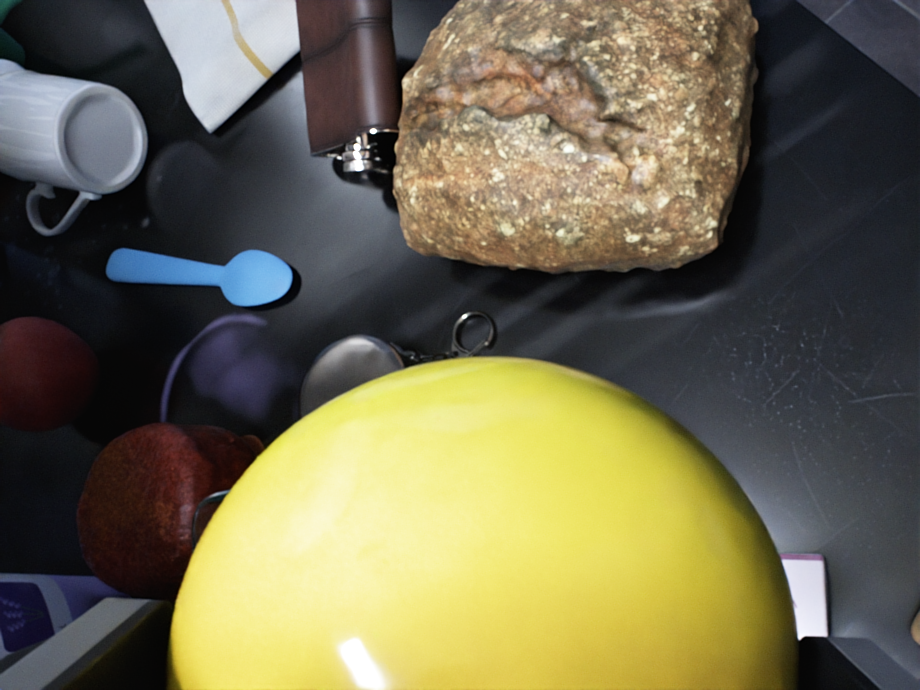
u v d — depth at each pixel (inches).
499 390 3.29
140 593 15.92
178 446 16.07
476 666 2.59
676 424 3.59
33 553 20.35
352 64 15.86
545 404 3.23
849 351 13.32
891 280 13.30
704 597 2.90
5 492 21.34
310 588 2.78
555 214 13.41
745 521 3.29
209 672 2.94
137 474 16.13
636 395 3.71
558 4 13.39
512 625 2.64
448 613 2.65
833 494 12.92
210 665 2.95
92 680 3.02
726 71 13.34
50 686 2.81
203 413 19.03
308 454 3.22
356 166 17.25
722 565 3.02
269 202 19.72
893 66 49.36
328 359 16.08
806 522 12.99
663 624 2.78
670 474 3.13
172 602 18.10
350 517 2.88
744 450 13.66
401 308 17.32
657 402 14.48
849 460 12.94
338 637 2.68
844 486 12.88
